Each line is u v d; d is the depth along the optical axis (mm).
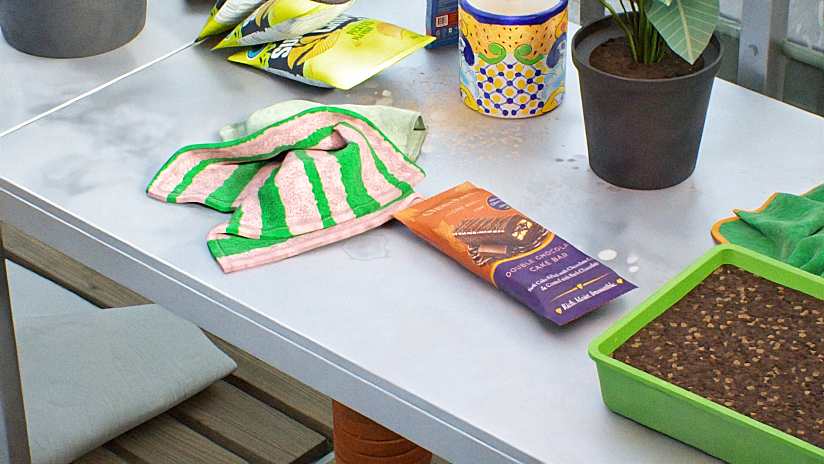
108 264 1820
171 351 2497
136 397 2431
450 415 1599
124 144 1919
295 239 1778
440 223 1759
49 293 2692
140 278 1797
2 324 1997
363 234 1795
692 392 1550
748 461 1526
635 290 1724
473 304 1711
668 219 1808
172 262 1765
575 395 1612
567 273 1699
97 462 2434
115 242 1800
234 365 2512
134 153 1906
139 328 2510
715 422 1526
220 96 1987
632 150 1821
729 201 1829
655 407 1558
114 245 1803
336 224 1788
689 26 1727
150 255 1775
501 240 1738
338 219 1788
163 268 1769
